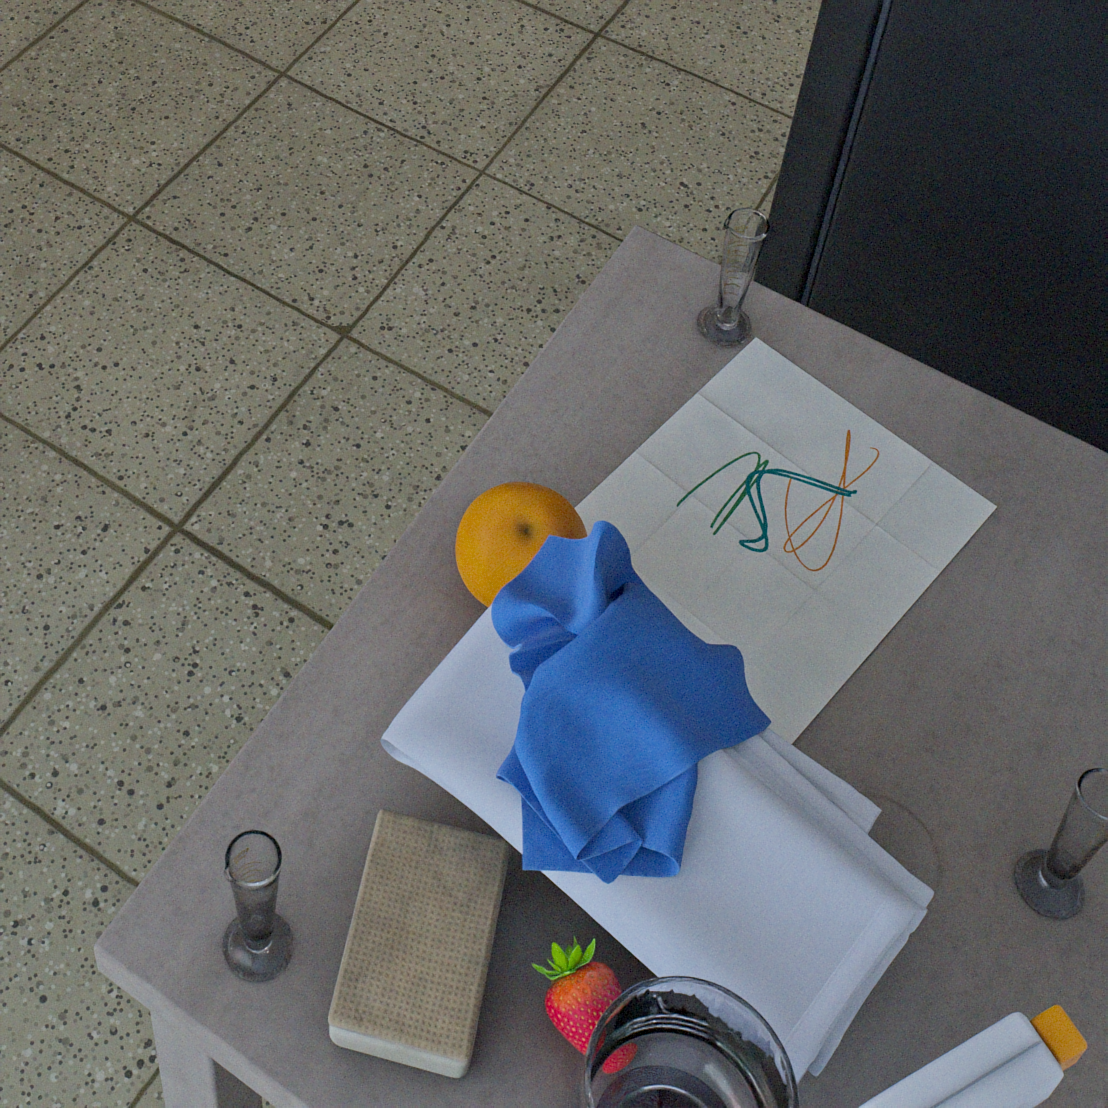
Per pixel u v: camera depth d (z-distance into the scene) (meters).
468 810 0.920
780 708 0.961
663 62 2.397
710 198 2.225
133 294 2.105
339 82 2.362
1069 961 0.872
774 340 1.137
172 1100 1.010
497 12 2.463
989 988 0.862
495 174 2.249
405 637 0.988
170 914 0.882
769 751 0.884
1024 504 1.054
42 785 1.686
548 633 0.890
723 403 1.101
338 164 2.257
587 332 1.140
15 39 2.412
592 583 0.887
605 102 2.342
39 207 2.199
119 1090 1.502
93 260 2.141
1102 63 1.221
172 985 0.858
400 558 1.023
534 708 0.852
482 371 2.033
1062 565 1.026
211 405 1.995
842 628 0.995
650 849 0.838
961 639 0.992
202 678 1.765
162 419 1.981
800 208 1.460
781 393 1.107
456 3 2.475
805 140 1.416
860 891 0.821
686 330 1.142
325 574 1.847
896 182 1.384
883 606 1.005
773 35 2.438
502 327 2.078
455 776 0.862
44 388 2.008
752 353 1.129
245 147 2.276
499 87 2.359
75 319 2.077
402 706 0.960
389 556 1.024
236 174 2.243
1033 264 1.353
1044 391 1.419
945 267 1.405
